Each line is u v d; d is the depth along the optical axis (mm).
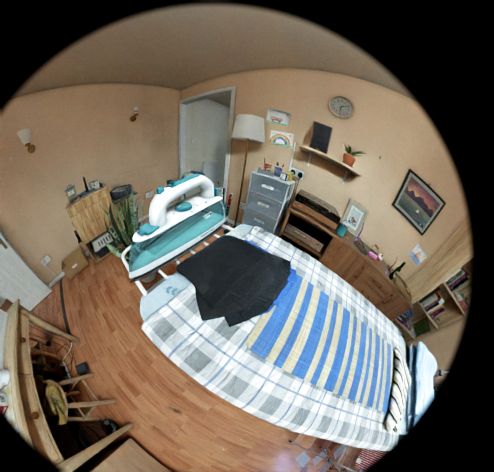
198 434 358
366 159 378
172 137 1456
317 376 106
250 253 240
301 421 58
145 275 242
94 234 1144
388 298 457
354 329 145
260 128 744
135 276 233
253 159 1215
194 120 1438
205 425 423
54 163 442
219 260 229
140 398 515
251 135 794
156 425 369
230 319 181
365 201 608
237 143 1177
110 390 482
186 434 349
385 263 600
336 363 111
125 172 1320
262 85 451
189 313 188
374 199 515
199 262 230
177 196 229
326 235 1015
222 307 192
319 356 129
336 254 817
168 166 1798
